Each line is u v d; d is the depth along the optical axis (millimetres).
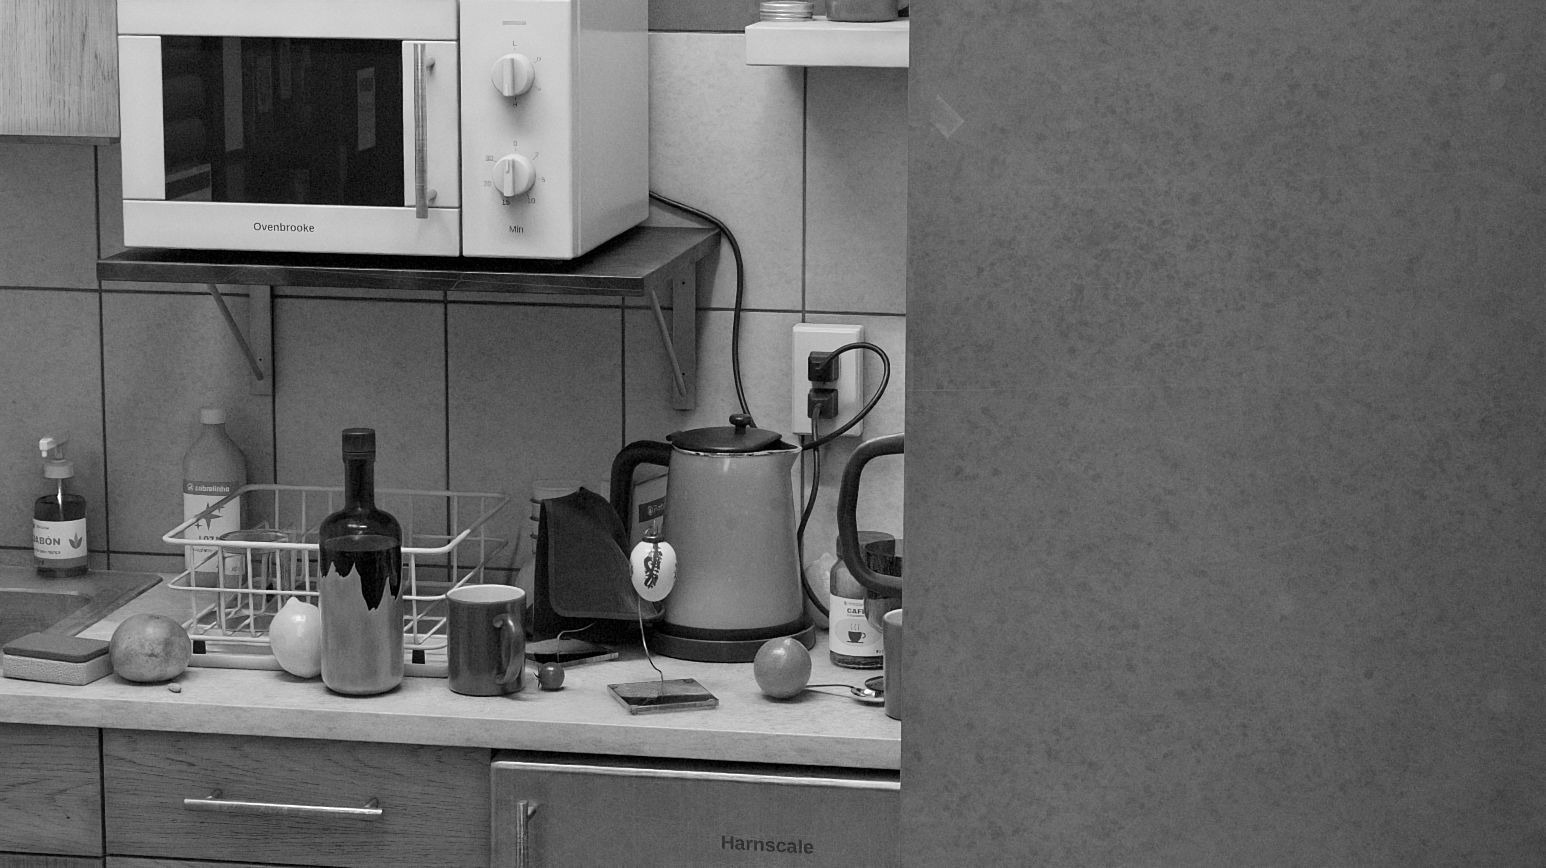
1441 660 1989
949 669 2041
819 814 3357
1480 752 1994
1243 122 1957
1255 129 1956
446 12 3436
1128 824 2038
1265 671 2008
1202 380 1986
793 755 3351
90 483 4022
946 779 2053
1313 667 2003
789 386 3855
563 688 3512
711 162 3828
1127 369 1992
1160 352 1987
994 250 1994
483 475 3936
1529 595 1974
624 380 3890
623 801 3390
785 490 3640
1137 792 2034
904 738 2053
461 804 3463
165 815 3521
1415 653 1991
